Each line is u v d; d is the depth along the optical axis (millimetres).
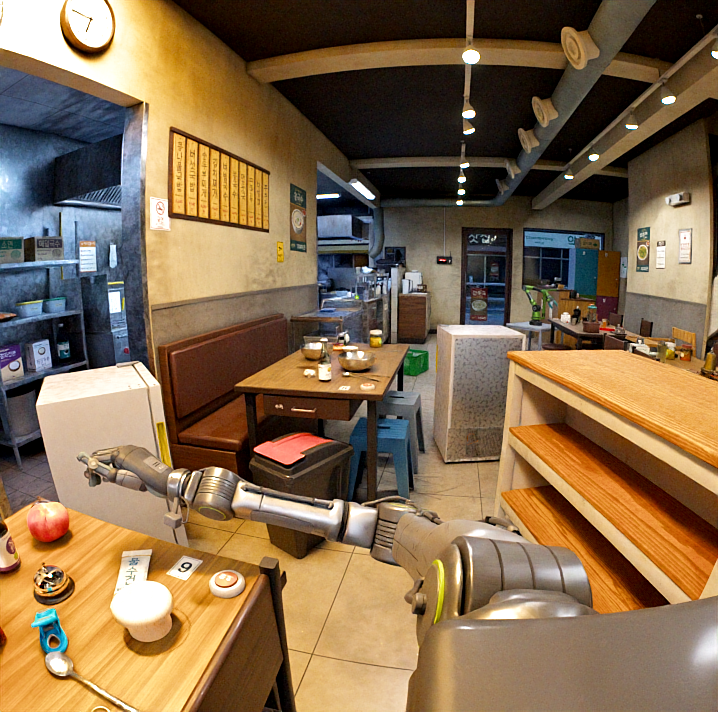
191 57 1798
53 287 2962
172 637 503
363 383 1907
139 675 422
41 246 2475
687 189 2932
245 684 399
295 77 2556
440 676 128
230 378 2458
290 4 1719
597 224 7046
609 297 6899
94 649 446
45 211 2745
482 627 150
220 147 2260
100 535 725
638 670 112
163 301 1921
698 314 2941
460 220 7611
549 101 2549
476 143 4333
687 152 2808
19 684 337
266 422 2213
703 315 2857
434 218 7705
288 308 3548
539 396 1720
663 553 824
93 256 3393
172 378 1928
